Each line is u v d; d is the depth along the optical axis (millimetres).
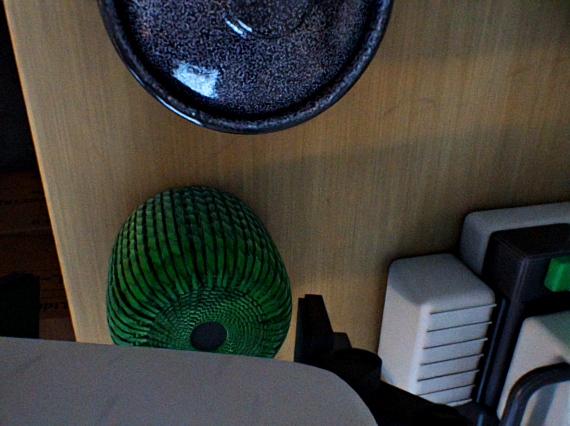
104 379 68
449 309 245
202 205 201
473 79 249
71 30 194
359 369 101
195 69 144
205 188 220
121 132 216
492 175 278
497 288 255
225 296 179
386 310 287
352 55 160
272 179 245
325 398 71
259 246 190
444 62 240
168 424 57
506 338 259
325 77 158
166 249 177
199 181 236
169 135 222
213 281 176
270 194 248
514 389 215
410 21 227
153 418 57
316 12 141
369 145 250
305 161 245
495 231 256
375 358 108
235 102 154
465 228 276
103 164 221
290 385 74
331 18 145
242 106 155
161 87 145
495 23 238
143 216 206
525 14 240
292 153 241
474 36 238
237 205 214
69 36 195
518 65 251
